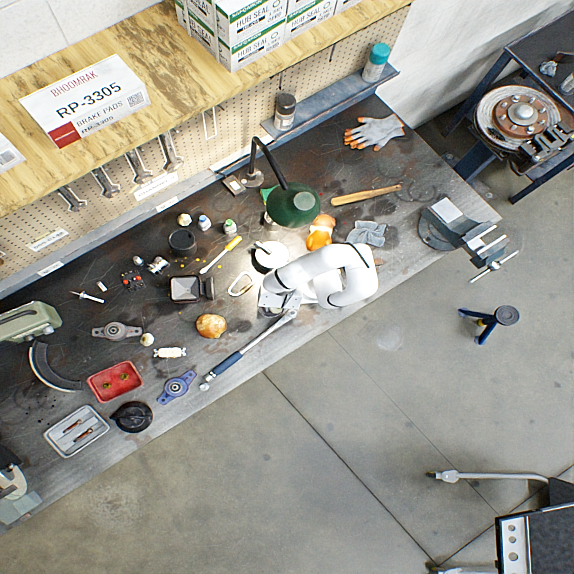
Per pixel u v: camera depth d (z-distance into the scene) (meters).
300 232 2.043
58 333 1.906
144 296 1.954
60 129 0.960
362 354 2.865
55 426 1.822
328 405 2.797
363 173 2.111
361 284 1.529
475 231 1.900
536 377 2.897
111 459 1.828
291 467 2.720
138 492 2.650
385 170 2.119
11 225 1.513
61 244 1.807
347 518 2.685
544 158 2.327
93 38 1.067
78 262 1.965
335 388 2.818
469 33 2.271
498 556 1.999
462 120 3.201
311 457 2.736
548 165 2.858
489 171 3.140
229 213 2.041
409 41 1.991
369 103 2.178
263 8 0.946
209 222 1.974
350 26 1.110
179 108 1.046
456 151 3.155
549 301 2.994
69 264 1.961
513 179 3.139
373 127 2.127
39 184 0.996
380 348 2.878
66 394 1.864
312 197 1.463
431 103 2.893
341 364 2.847
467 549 2.689
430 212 1.979
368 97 2.183
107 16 1.053
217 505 2.660
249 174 2.016
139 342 1.917
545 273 3.027
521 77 2.963
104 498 2.634
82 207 1.657
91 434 1.833
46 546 2.573
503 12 2.277
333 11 1.097
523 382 2.887
